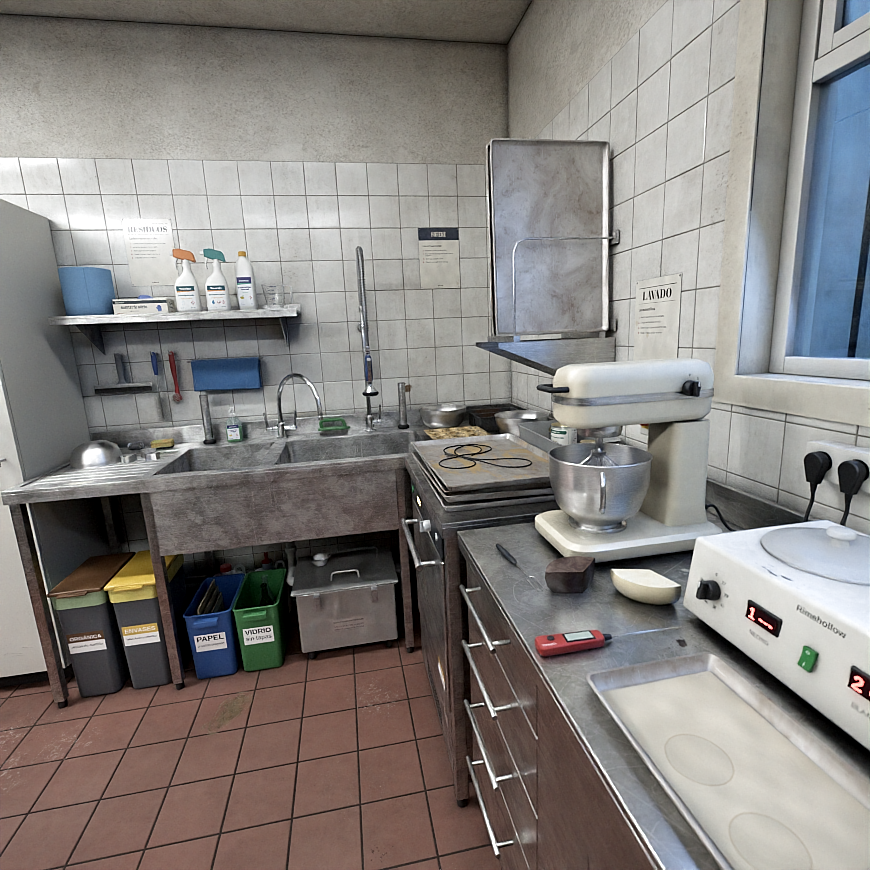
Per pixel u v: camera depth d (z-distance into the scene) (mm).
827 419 947
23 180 2144
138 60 2139
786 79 1045
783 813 477
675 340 1361
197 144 2240
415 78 2355
